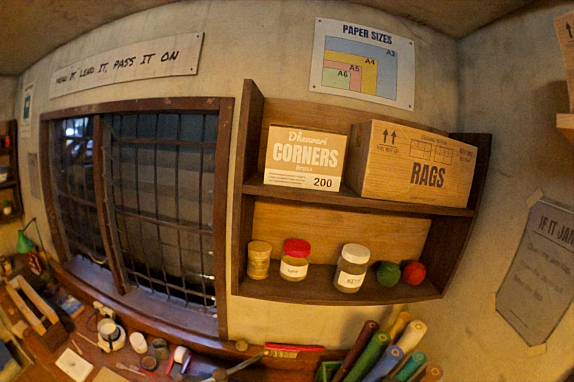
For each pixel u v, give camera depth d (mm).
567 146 132
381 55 542
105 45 572
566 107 118
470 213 427
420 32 508
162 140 779
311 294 525
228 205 672
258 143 595
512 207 311
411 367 361
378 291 537
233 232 470
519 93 266
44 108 644
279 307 748
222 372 396
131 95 615
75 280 811
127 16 543
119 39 567
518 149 296
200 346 754
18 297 353
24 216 844
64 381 258
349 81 569
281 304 744
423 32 507
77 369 364
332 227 660
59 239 858
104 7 426
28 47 383
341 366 588
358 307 731
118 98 619
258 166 635
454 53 508
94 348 539
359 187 469
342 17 526
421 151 420
